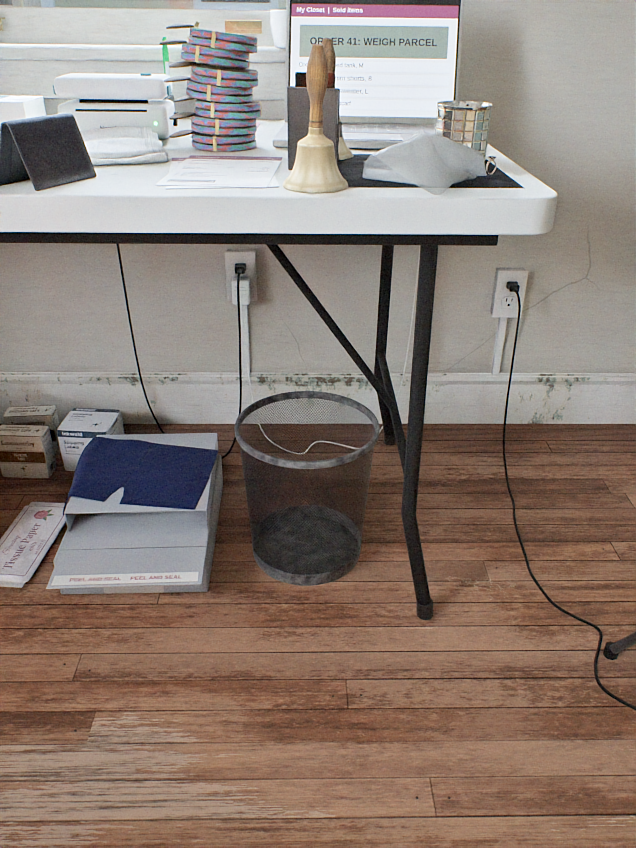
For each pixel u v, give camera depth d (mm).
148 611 1276
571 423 1881
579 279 1702
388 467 1690
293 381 1803
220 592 1320
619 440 1809
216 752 1035
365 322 1747
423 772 1011
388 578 1358
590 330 1768
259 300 1713
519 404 1850
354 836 931
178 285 1691
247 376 1798
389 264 1503
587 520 1521
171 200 853
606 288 1715
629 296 1726
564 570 1383
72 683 1138
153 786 988
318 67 825
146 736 1056
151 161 1021
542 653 1202
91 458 1468
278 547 1300
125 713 1091
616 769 1018
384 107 1319
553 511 1547
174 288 1695
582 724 1082
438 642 1221
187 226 868
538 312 1742
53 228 866
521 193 882
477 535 1473
